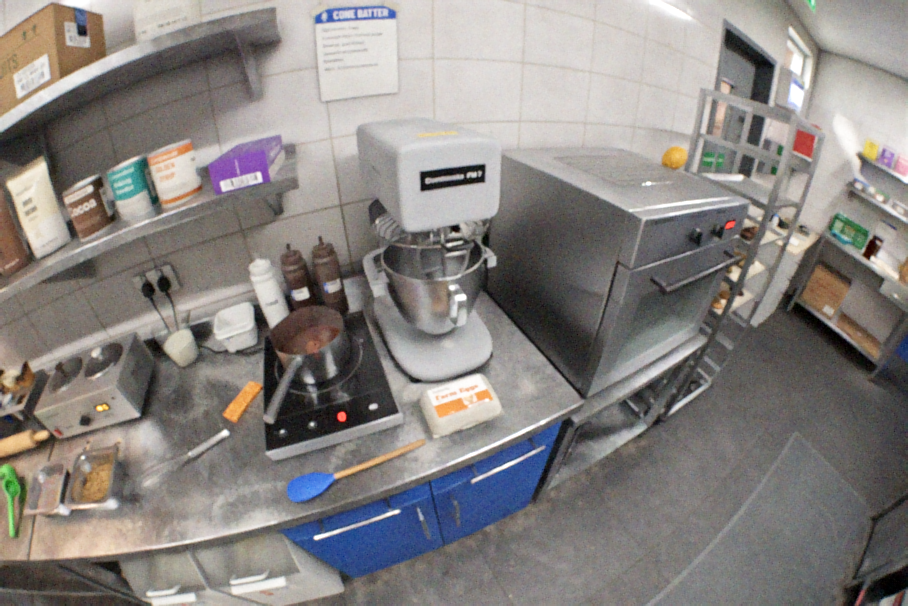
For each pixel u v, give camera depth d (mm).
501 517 1173
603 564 1121
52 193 364
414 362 785
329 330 793
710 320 2407
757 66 1530
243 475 564
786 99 1533
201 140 636
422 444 653
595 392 925
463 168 528
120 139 506
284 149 749
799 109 1685
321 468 603
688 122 1366
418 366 777
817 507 1085
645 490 1379
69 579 389
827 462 1278
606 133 1201
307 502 541
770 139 1862
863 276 1941
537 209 891
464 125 956
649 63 1077
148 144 560
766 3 1074
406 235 832
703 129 1444
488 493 928
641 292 731
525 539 1238
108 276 650
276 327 714
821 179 2121
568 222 794
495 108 963
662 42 1034
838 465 1239
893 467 1067
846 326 1981
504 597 1039
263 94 655
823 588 733
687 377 1378
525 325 1127
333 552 754
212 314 885
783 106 1622
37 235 357
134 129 517
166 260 740
